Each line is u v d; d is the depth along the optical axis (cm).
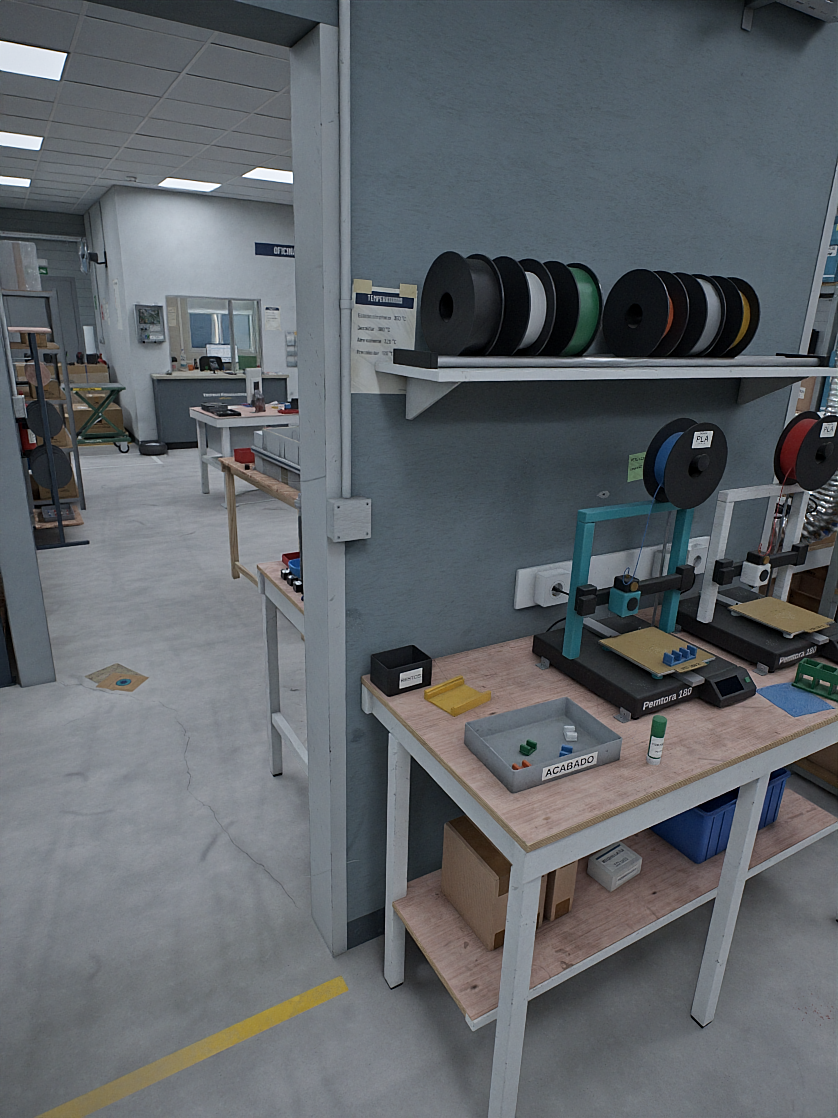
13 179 779.1
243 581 459.8
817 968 194.0
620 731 149.0
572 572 161.3
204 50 376.6
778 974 191.8
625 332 162.5
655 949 198.2
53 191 855.1
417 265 144.1
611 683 156.7
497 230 150.9
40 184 809.8
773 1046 172.4
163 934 197.4
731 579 181.5
